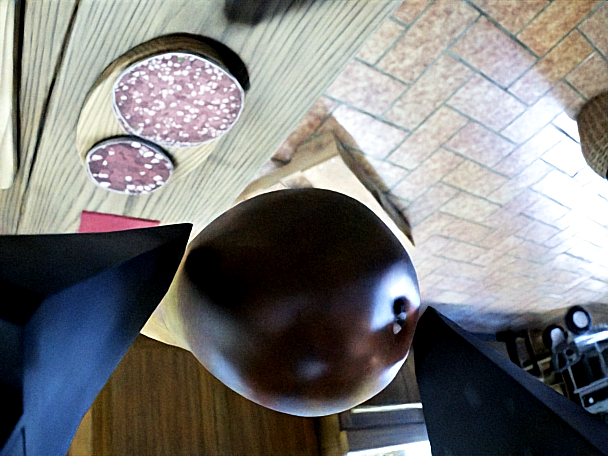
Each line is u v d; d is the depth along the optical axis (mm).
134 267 86
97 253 77
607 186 2109
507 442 89
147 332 167
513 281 2951
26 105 332
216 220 135
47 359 62
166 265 109
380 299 116
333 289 109
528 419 86
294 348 108
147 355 2338
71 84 325
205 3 292
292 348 108
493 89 1458
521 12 1206
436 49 1293
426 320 136
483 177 1879
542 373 5540
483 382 102
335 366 110
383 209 1759
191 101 329
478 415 100
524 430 86
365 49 1263
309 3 304
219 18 303
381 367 118
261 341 109
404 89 1412
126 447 2025
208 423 2318
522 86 1461
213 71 310
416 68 1345
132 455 2019
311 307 108
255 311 110
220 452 2265
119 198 446
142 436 2096
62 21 281
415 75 1368
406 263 128
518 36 1280
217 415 2370
